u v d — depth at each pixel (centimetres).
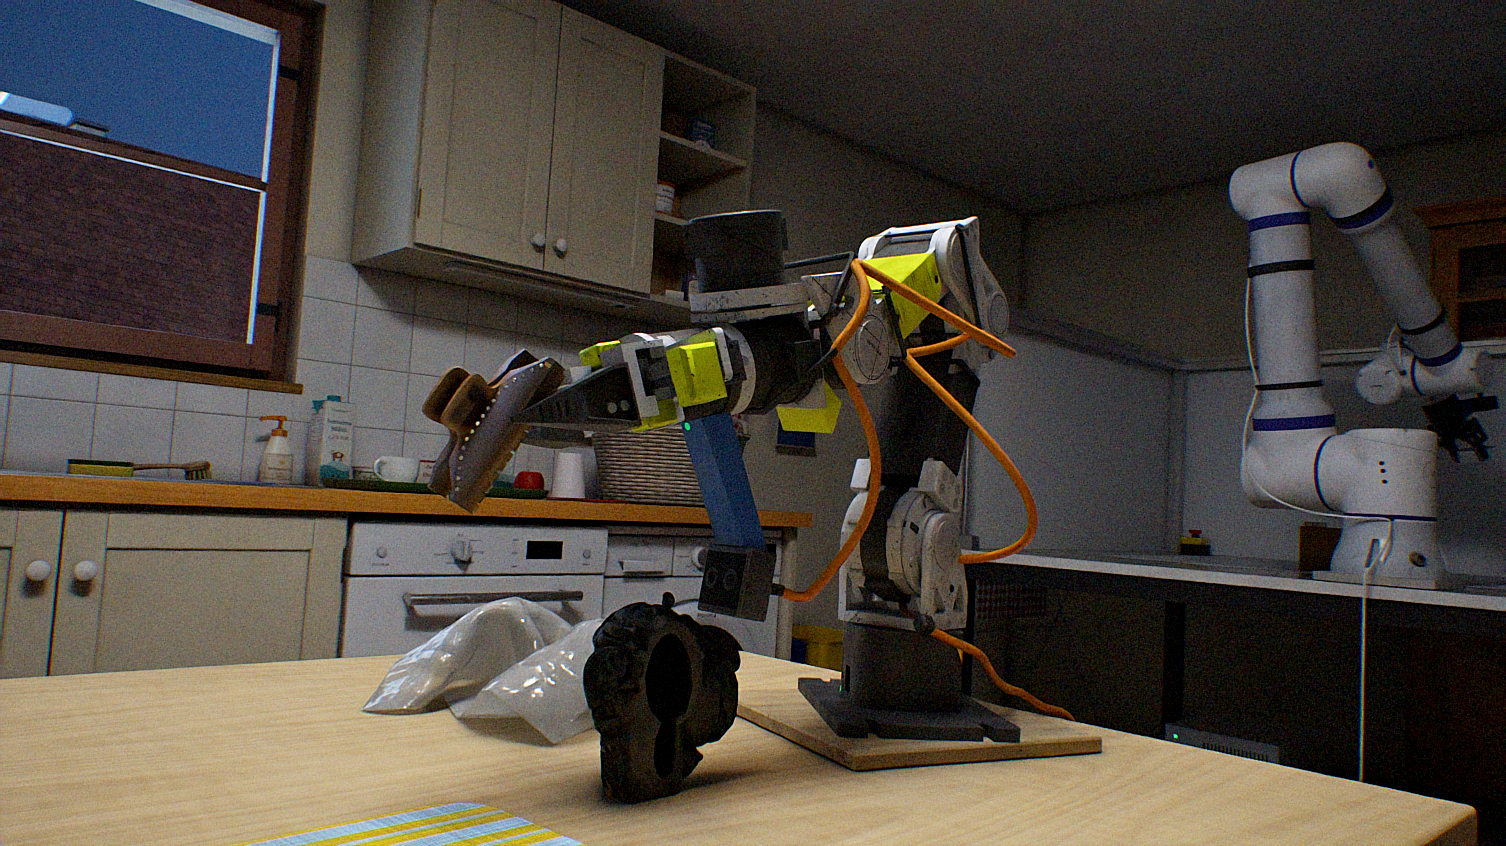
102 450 222.0
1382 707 351.5
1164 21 282.3
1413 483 200.4
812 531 372.8
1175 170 400.6
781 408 69.5
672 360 53.1
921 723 71.9
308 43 259.2
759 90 345.8
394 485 211.2
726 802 57.7
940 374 81.6
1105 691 422.7
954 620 78.8
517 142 255.5
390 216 244.7
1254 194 221.8
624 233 277.4
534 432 57.7
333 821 50.7
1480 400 246.7
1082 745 74.3
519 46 256.2
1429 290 220.6
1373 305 364.5
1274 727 291.5
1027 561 251.7
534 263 257.6
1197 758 75.3
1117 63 309.8
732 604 62.2
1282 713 373.9
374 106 257.3
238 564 185.4
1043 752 72.7
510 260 253.1
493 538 220.0
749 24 298.2
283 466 237.6
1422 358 229.6
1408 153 360.8
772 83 339.4
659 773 58.7
